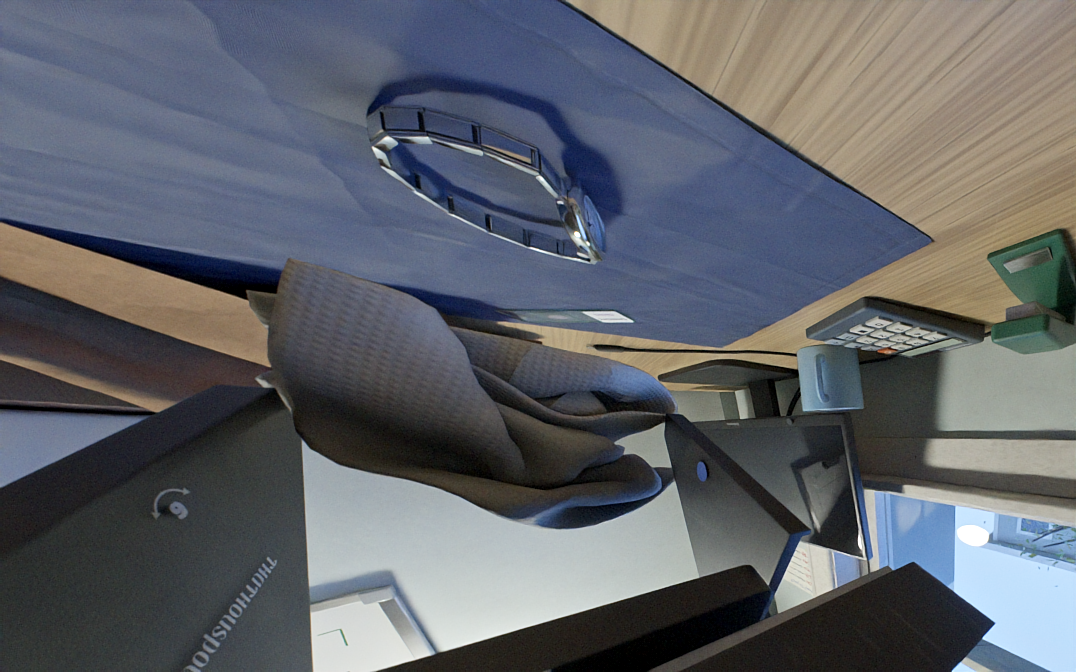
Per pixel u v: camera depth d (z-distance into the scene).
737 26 0.068
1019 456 0.363
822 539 0.521
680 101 0.083
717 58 0.074
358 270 0.155
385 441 0.058
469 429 0.057
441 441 0.059
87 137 0.085
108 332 0.161
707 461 0.075
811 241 0.150
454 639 0.583
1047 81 0.083
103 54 0.067
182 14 0.062
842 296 0.220
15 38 0.064
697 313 0.237
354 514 0.489
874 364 0.495
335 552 0.483
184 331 0.158
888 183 0.116
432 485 0.056
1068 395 0.325
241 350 0.171
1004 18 0.069
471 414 0.057
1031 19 0.069
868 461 0.545
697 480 0.082
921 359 0.434
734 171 0.106
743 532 0.066
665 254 0.155
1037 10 0.068
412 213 0.118
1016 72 0.080
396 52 0.070
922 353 0.355
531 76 0.076
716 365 0.412
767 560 0.060
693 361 0.417
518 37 0.068
